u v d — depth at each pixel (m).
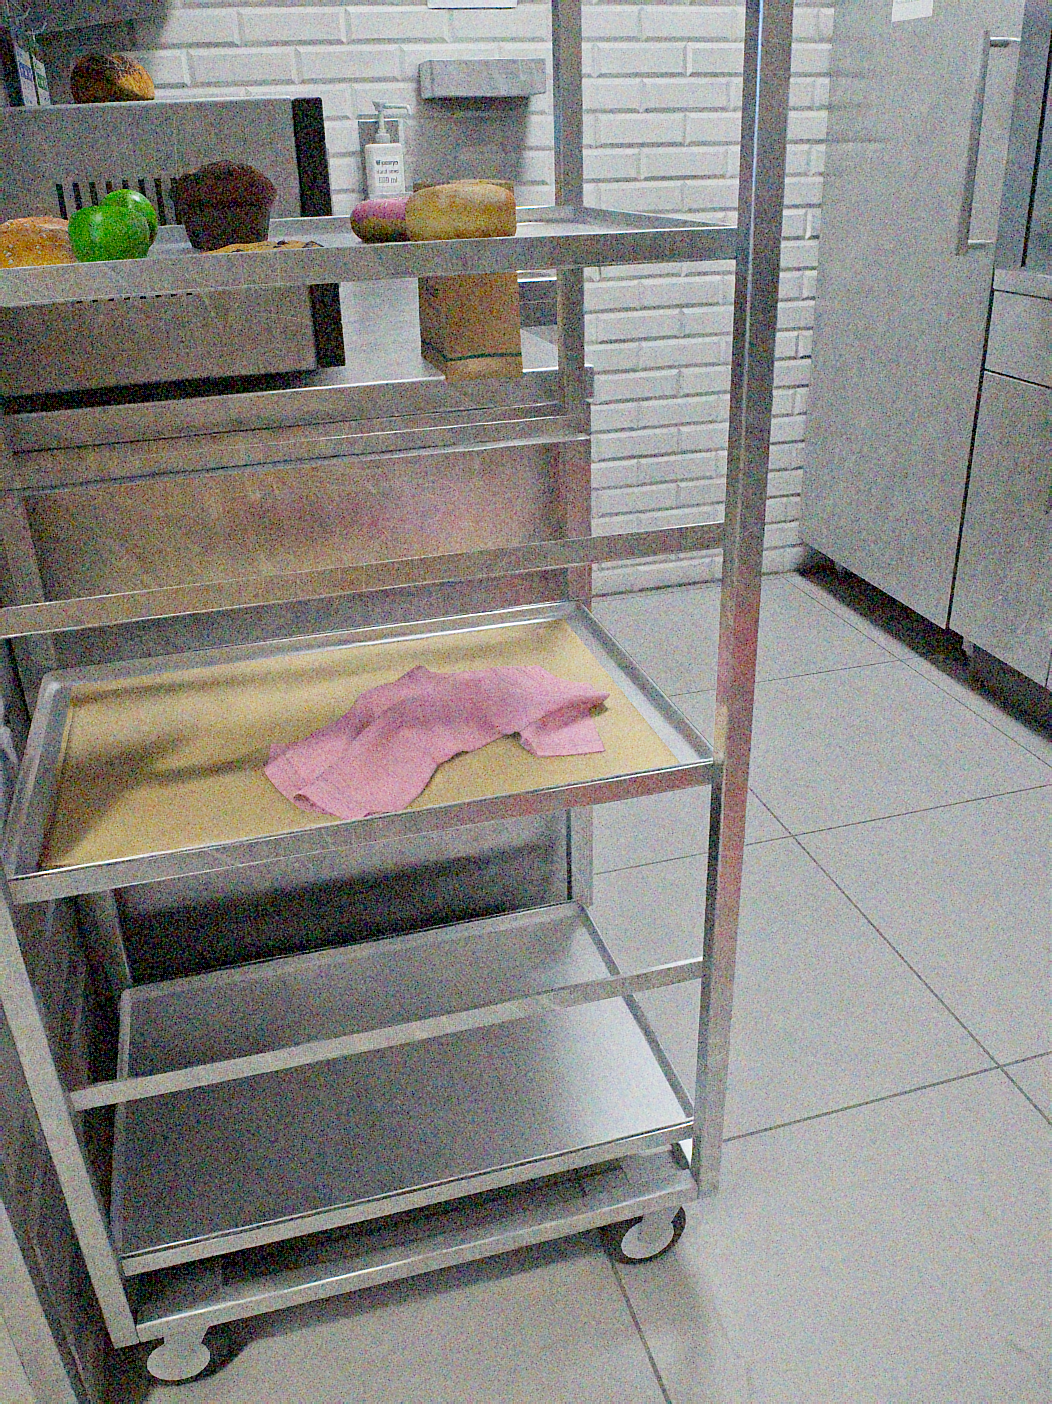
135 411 1.184
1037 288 2.074
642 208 2.696
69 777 1.015
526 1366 1.151
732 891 1.015
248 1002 1.382
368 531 1.310
